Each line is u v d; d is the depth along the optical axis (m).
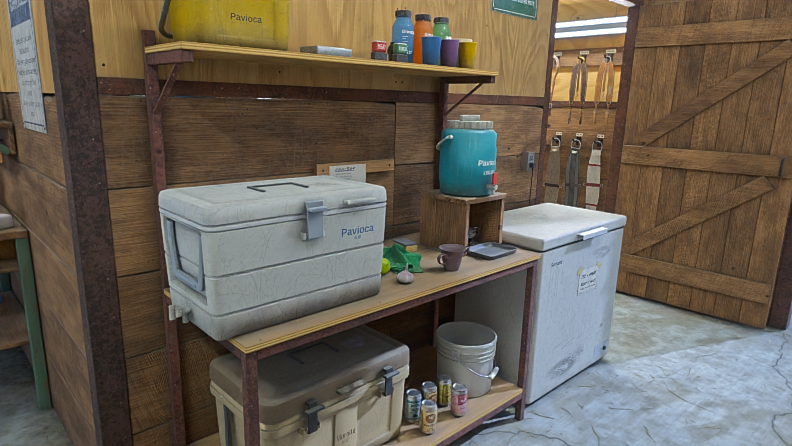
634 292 4.053
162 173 1.675
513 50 2.863
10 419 2.355
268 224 1.388
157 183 1.671
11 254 2.401
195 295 1.428
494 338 2.360
